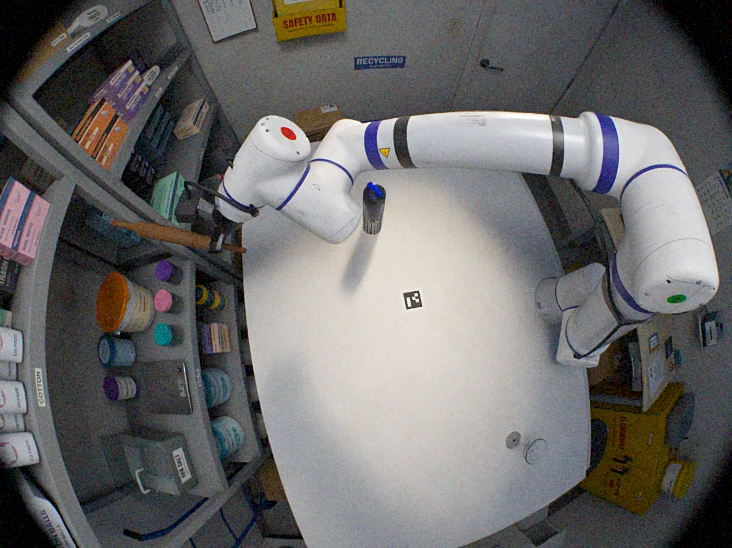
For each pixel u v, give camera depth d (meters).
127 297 0.537
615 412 0.922
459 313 0.818
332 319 0.809
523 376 0.756
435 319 0.812
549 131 0.233
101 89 0.263
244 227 0.895
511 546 0.638
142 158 0.691
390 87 1.204
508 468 0.658
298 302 0.821
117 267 0.706
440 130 0.317
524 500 0.606
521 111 1.401
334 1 0.576
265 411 0.720
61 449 0.210
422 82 1.179
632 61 0.456
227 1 0.453
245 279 0.840
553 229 1.821
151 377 0.616
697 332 0.513
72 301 0.451
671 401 0.545
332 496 0.640
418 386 0.753
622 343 1.227
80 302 0.492
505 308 0.823
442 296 0.833
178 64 0.544
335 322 0.806
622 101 0.735
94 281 0.578
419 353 0.782
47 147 0.137
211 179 1.017
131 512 0.341
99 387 0.496
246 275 0.844
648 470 0.478
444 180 0.964
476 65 1.036
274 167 0.316
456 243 0.886
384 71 1.083
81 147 0.237
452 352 0.783
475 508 0.614
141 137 0.685
